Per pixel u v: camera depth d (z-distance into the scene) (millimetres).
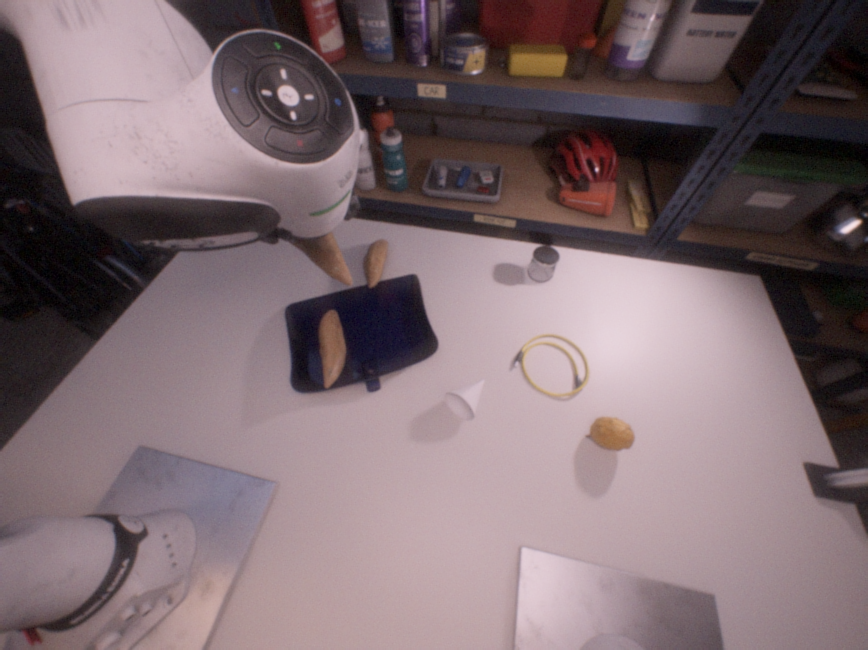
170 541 496
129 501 568
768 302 811
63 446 636
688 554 530
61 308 1570
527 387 695
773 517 557
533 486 590
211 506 563
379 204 1097
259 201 210
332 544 545
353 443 635
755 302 811
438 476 601
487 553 535
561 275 867
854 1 516
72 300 1492
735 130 701
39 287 1569
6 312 1476
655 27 656
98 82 165
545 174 1148
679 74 721
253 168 176
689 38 668
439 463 613
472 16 981
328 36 767
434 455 621
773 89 631
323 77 179
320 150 180
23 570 307
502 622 488
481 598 504
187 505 564
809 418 650
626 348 744
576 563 513
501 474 601
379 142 1093
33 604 327
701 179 801
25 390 1671
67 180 176
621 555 531
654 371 711
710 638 462
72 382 712
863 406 1472
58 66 163
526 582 501
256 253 927
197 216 195
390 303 812
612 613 479
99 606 402
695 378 701
